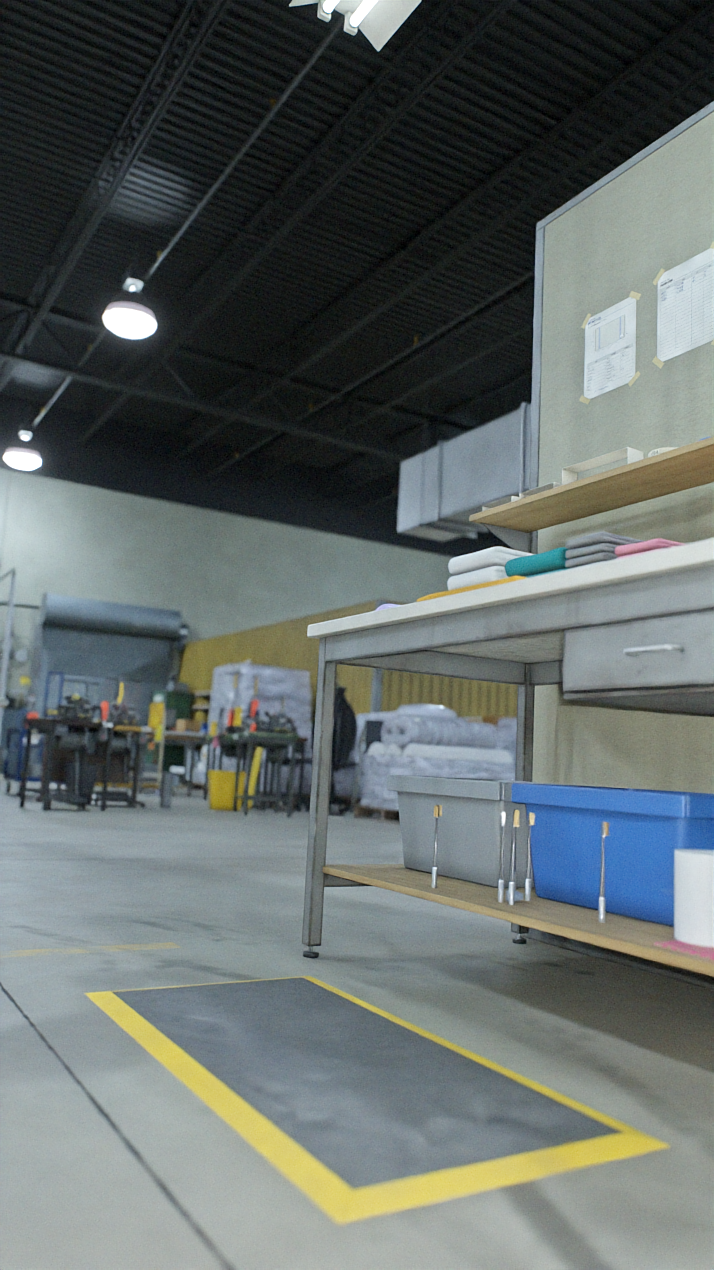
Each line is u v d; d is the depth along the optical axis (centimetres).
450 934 294.2
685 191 274.4
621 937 163.9
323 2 269.2
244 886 379.0
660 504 268.6
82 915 292.9
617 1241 104.9
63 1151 120.6
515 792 215.7
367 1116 135.7
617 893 190.3
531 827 213.0
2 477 1713.3
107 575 1796.5
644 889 184.3
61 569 1752.5
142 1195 109.8
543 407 318.5
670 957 151.3
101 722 802.6
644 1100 151.5
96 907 309.2
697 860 160.7
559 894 204.8
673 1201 115.7
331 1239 102.0
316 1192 112.4
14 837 530.7
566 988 228.2
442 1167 119.7
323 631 254.5
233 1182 114.4
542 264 327.6
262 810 940.0
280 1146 124.4
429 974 235.6
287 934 279.4
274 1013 188.1
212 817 797.0
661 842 180.9
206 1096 142.3
